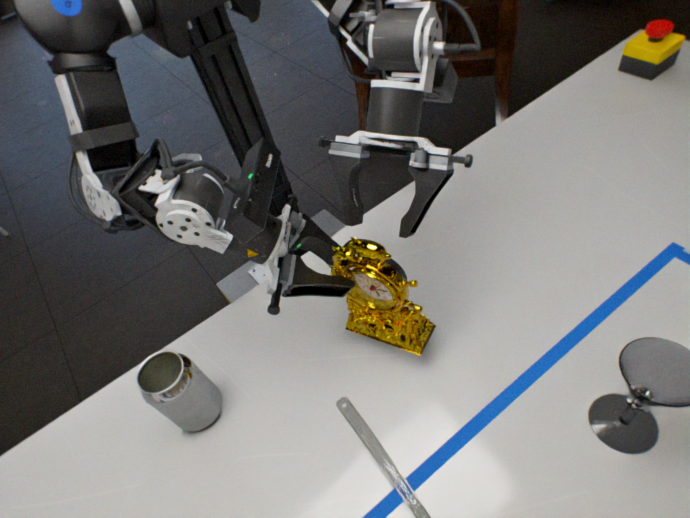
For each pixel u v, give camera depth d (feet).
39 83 11.246
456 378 1.882
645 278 2.005
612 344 1.850
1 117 10.429
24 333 6.110
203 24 2.094
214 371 2.125
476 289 2.132
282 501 1.714
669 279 1.981
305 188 6.890
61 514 1.847
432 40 1.452
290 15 11.007
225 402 2.014
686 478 1.527
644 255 2.078
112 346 5.687
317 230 1.799
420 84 1.485
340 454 1.780
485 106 7.304
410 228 1.610
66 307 6.266
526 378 1.828
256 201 1.383
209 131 8.426
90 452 1.990
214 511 1.739
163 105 9.386
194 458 1.883
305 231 1.756
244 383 2.055
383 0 1.654
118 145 2.018
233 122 2.448
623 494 1.530
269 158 1.544
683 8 7.930
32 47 12.897
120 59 11.266
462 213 2.447
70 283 6.554
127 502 1.825
